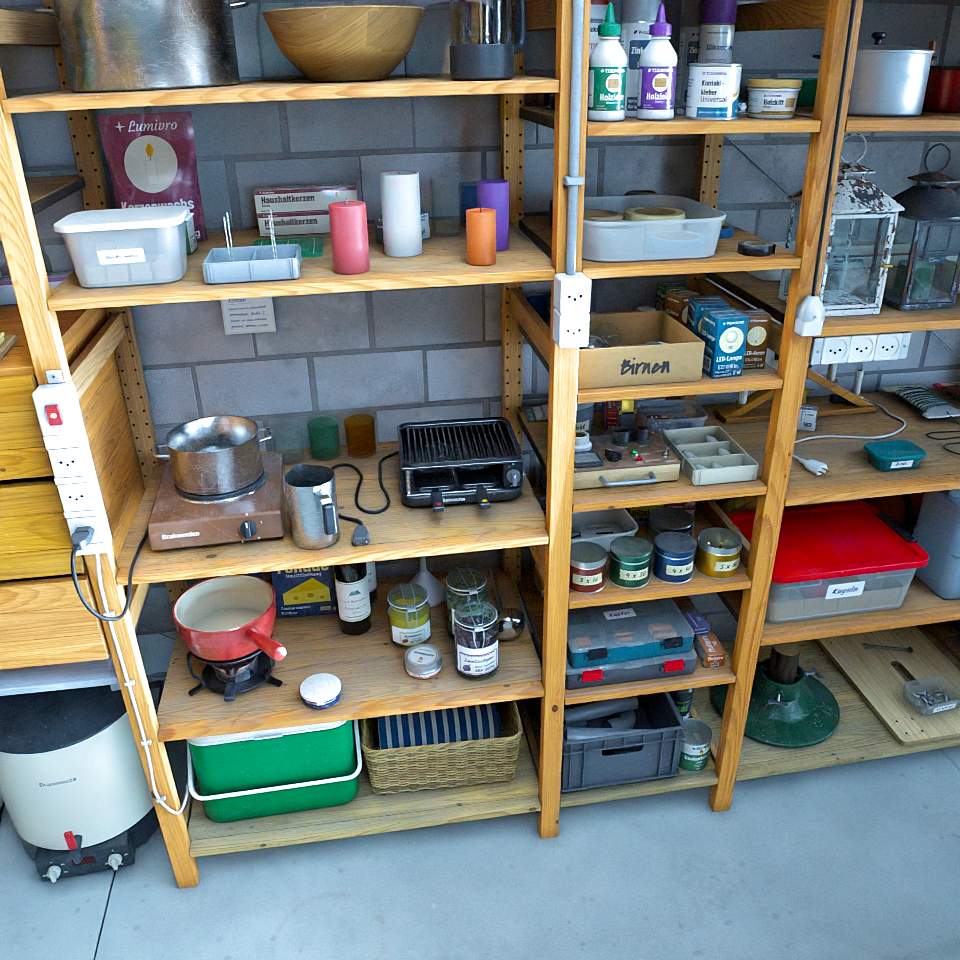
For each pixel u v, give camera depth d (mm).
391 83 1236
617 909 1841
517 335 1922
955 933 1759
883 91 1401
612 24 1271
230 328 1844
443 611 2057
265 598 1851
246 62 1631
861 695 2263
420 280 1361
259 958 1747
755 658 1857
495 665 1830
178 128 1567
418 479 1761
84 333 1599
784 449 1620
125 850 1913
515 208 1792
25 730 1779
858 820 2037
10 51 1554
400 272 1387
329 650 1929
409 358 1961
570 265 1370
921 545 2007
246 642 1717
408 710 1765
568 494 1588
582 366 1496
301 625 2015
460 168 1787
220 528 1587
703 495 1638
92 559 1490
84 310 1623
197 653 1728
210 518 1583
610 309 1986
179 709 1759
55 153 1647
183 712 1751
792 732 2123
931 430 1958
